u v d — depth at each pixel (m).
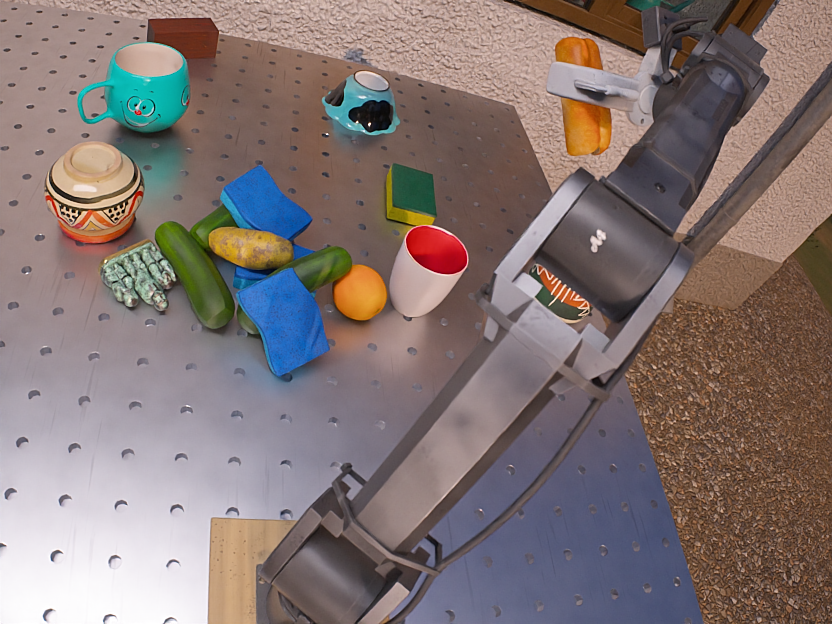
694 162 0.331
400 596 0.326
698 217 2.006
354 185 0.855
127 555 0.439
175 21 0.889
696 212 1.983
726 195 1.924
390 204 0.822
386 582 0.365
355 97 0.931
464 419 0.291
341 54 1.380
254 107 0.895
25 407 0.481
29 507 0.429
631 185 0.302
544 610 0.538
